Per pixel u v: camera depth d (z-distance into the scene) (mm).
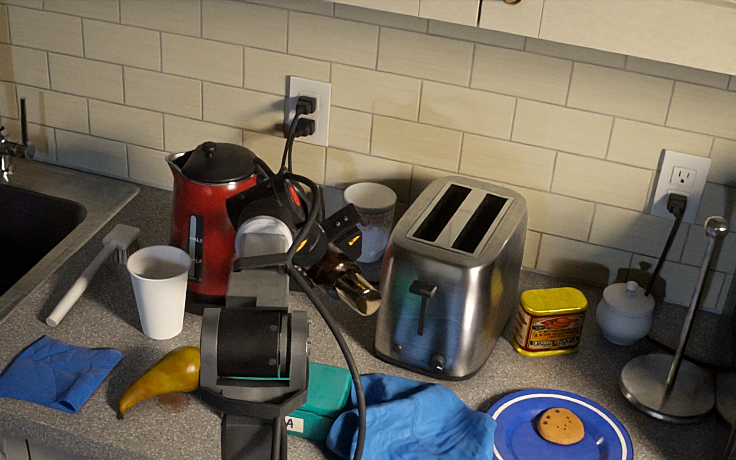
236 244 1009
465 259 1323
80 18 1676
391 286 1358
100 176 1813
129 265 1395
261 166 1152
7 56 1760
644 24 1094
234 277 909
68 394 1298
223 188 1407
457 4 1147
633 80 1449
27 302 1482
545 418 1324
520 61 1487
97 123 1774
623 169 1523
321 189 1703
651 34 1097
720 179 1483
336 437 1242
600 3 1097
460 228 1387
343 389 1281
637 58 1431
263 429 845
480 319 1350
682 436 1336
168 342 1429
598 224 1581
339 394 1272
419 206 1432
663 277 1593
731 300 1443
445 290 1323
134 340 1426
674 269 1580
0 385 1318
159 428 1278
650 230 1559
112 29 1668
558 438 1299
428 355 1381
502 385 1402
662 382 1410
